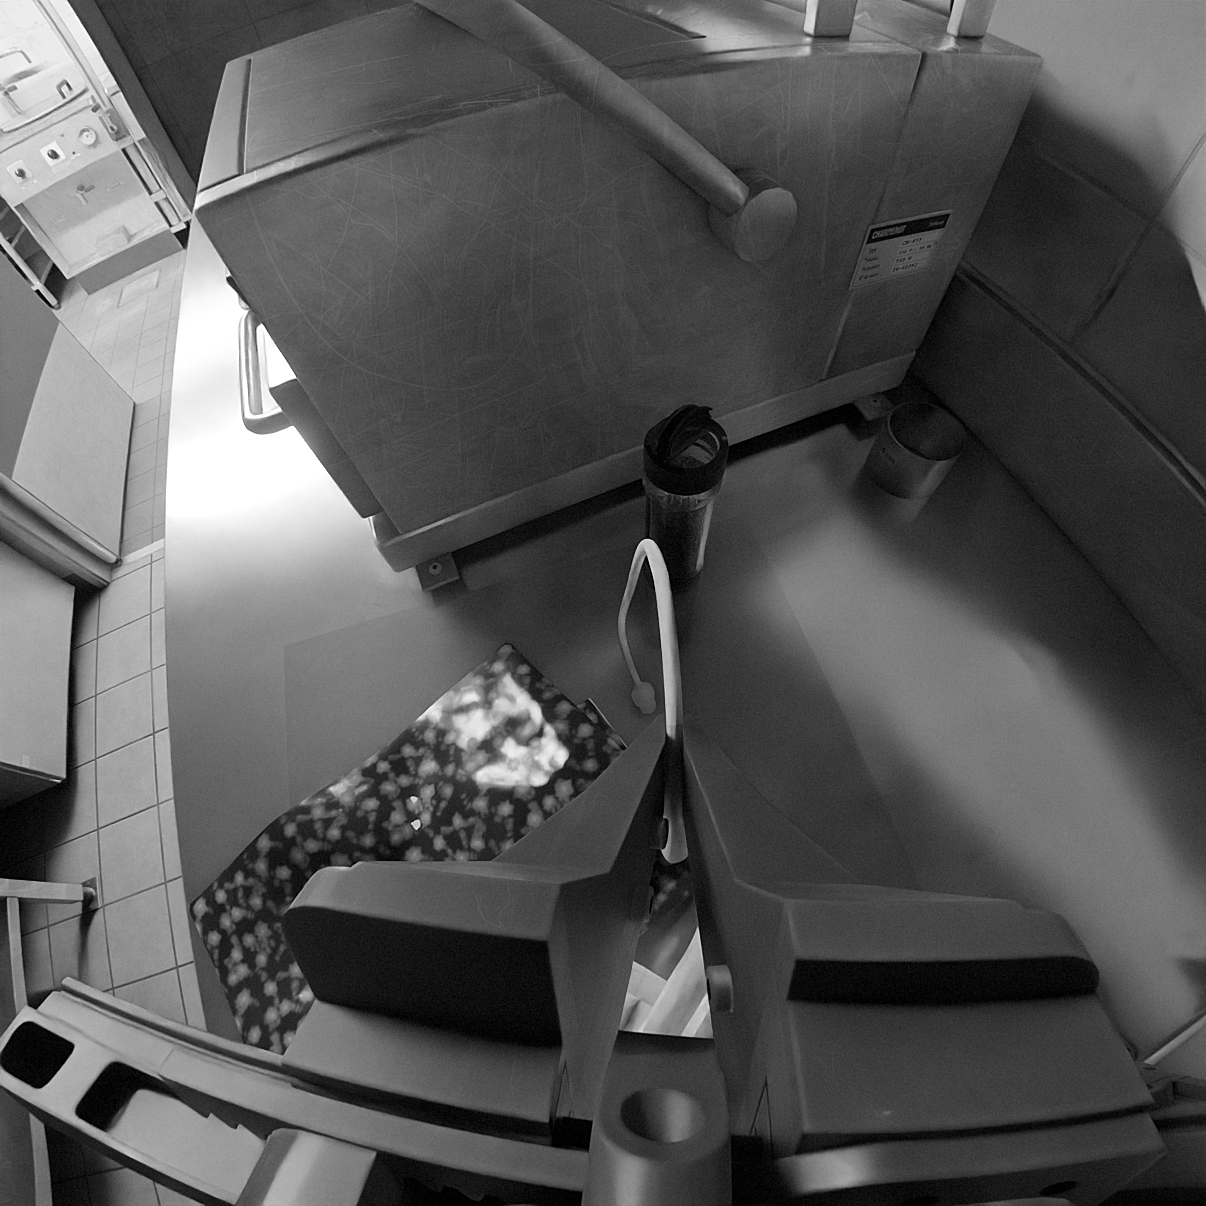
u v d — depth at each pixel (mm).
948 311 393
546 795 295
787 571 376
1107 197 254
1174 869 268
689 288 275
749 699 337
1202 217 210
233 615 391
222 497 445
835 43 202
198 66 701
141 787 1239
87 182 2047
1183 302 242
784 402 392
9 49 1712
